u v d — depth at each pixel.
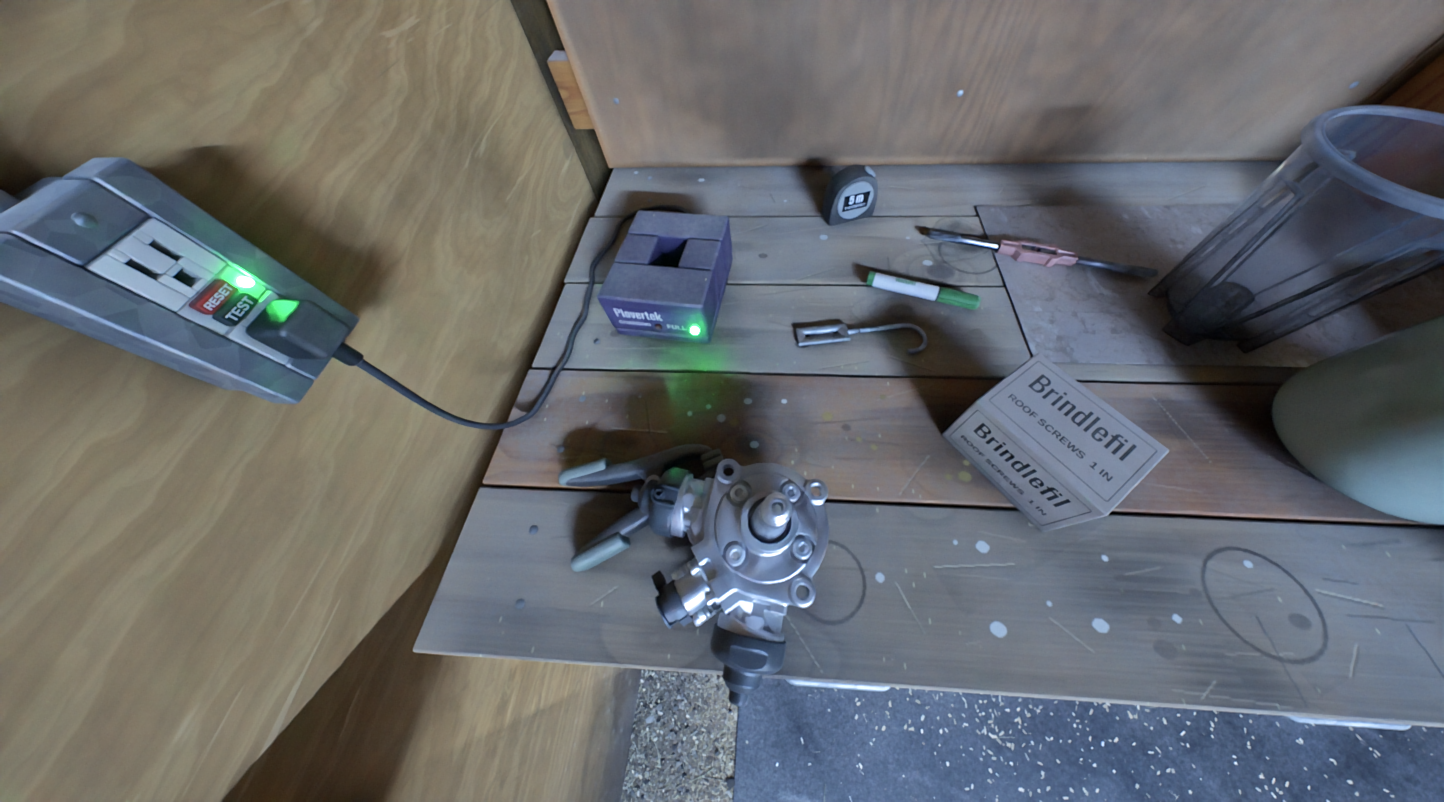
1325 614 0.295
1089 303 0.455
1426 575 0.305
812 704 0.977
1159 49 0.474
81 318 0.165
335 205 0.293
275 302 0.217
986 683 0.282
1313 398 0.323
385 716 0.341
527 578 0.331
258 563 0.255
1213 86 0.503
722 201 0.588
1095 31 0.463
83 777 0.191
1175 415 0.381
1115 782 0.884
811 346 0.443
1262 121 0.535
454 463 0.408
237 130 0.240
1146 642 0.291
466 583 0.331
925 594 0.313
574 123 0.597
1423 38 0.453
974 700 0.968
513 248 0.490
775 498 0.209
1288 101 0.513
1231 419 0.377
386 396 0.335
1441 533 0.320
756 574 0.265
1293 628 0.291
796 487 0.291
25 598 0.175
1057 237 0.514
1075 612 0.302
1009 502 0.346
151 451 0.210
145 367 0.207
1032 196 0.564
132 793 0.206
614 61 0.514
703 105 0.553
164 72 0.211
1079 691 0.278
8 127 0.169
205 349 0.197
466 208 0.415
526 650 0.304
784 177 0.613
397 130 0.339
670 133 0.590
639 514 0.332
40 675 0.179
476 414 0.436
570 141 0.615
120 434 0.200
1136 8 0.443
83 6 0.186
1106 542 0.327
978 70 0.502
